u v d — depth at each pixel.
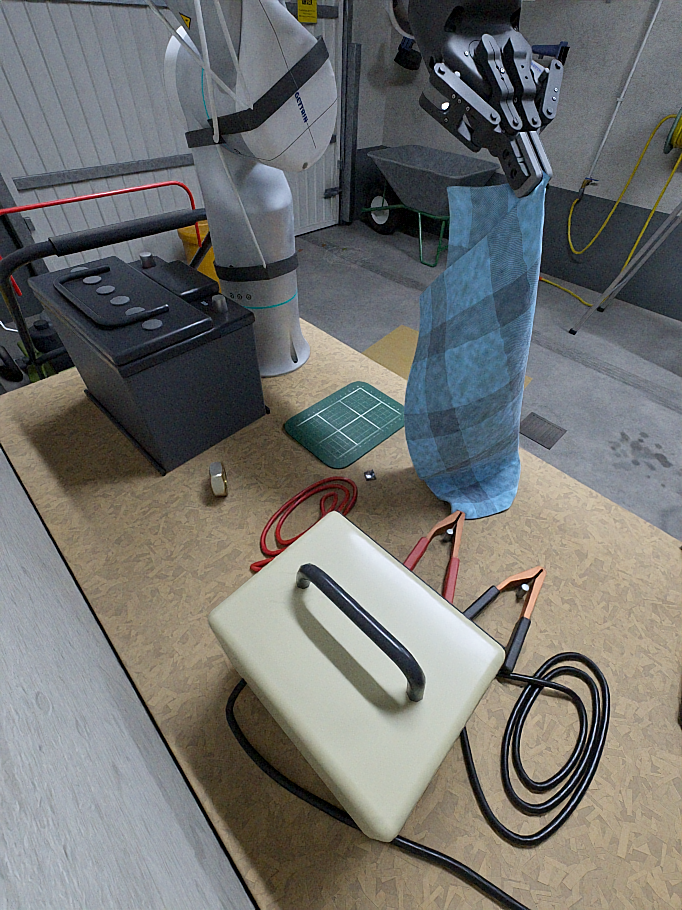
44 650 0.229
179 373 0.473
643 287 2.702
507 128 0.294
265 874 0.292
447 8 0.285
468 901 0.287
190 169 2.616
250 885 0.288
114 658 0.384
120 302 0.474
